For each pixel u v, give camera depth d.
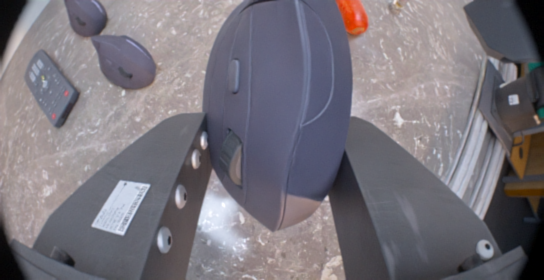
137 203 0.052
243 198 0.090
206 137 0.088
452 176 0.311
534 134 1.160
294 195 0.074
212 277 0.280
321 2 0.057
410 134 0.324
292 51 0.056
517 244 1.312
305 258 0.293
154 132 0.080
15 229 0.245
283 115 0.061
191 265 0.279
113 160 0.066
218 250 0.285
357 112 0.320
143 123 0.294
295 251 0.293
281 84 0.060
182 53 0.309
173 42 0.309
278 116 0.062
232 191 0.095
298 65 0.056
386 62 0.333
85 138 0.284
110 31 0.303
